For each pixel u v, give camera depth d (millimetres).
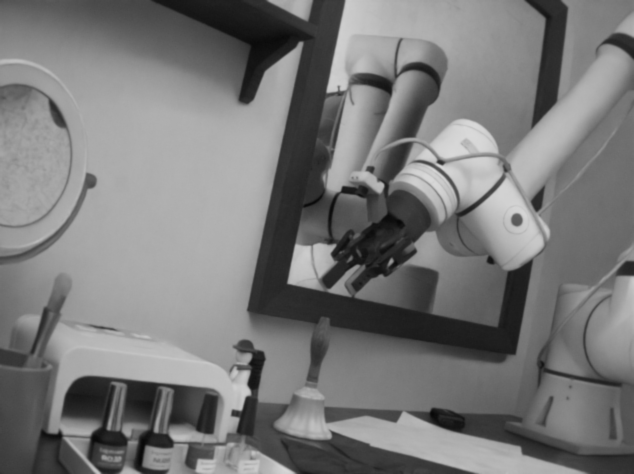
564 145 1161
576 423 1152
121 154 908
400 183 971
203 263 1004
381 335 1259
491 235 1006
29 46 812
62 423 641
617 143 1506
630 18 1218
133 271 932
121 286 921
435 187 950
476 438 1113
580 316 1172
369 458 811
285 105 1081
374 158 938
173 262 972
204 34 976
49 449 572
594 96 1175
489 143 1006
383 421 1117
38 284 845
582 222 1542
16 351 495
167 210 960
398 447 919
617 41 1196
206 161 995
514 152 1174
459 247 1139
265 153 1062
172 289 973
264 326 1084
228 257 1032
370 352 1243
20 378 433
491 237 1008
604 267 1475
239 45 1016
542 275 1598
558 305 1254
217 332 1028
